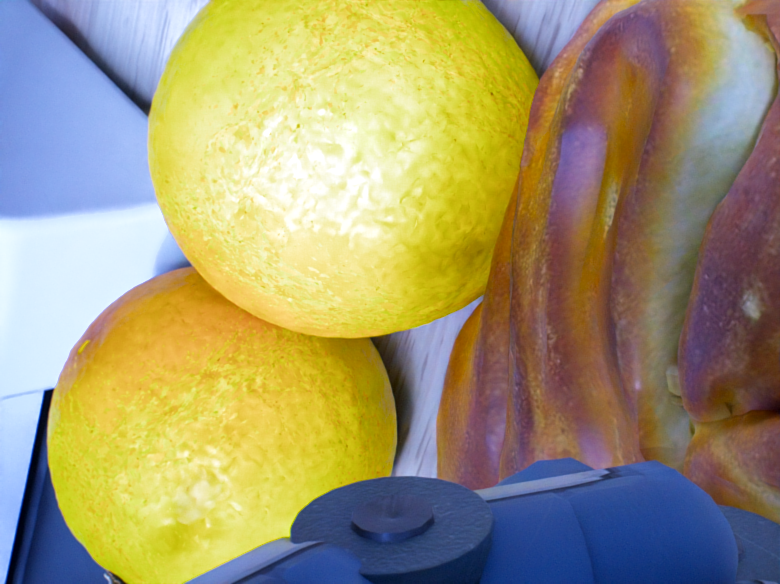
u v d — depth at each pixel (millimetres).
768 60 195
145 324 278
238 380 271
